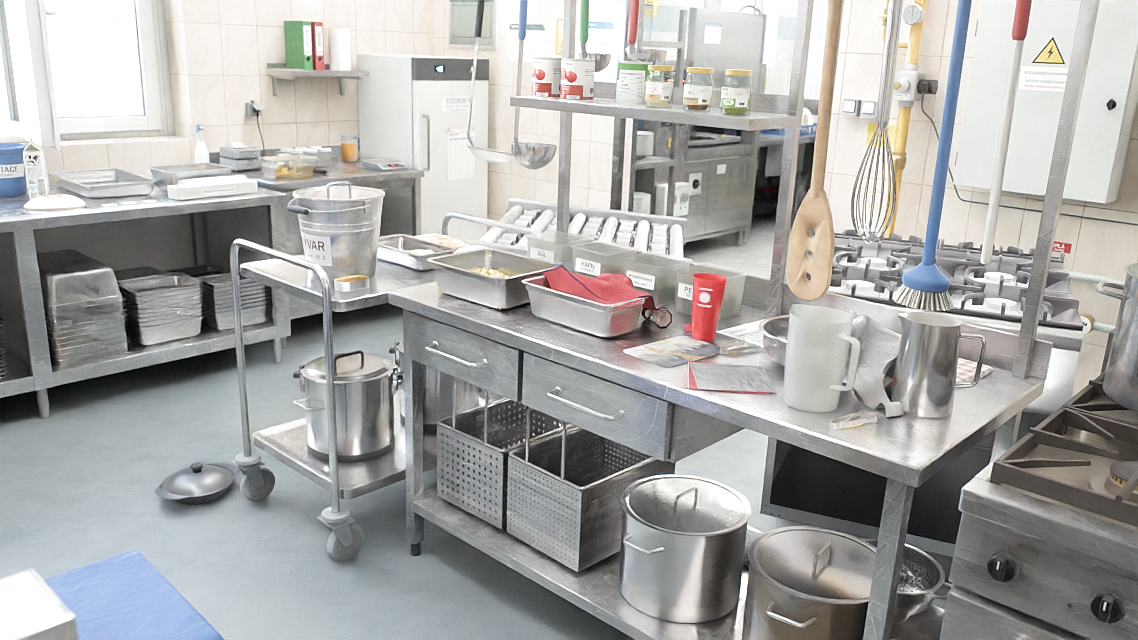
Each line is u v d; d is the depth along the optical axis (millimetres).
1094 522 1424
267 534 3028
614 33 4938
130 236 4705
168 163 4876
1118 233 3478
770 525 3215
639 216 4596
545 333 2350
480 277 2521
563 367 2256
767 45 8910
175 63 4913
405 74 5216
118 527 3034
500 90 5616
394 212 5532
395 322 5348
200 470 3238
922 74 3797
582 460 2862
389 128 5411
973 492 1515
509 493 2645
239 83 5061
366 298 2703
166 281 4371
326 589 2740
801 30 2368
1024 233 3708
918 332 1867
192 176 4296
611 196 5164
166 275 4370
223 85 4998
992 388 2082
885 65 2179
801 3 2354
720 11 6812
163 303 4146
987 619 1547
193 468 3218
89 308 3907
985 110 3562
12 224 3556
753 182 7644
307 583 2766
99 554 2873
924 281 2203
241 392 3098
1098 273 3551
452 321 2510
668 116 2429
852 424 1829
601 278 2500
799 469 3215
